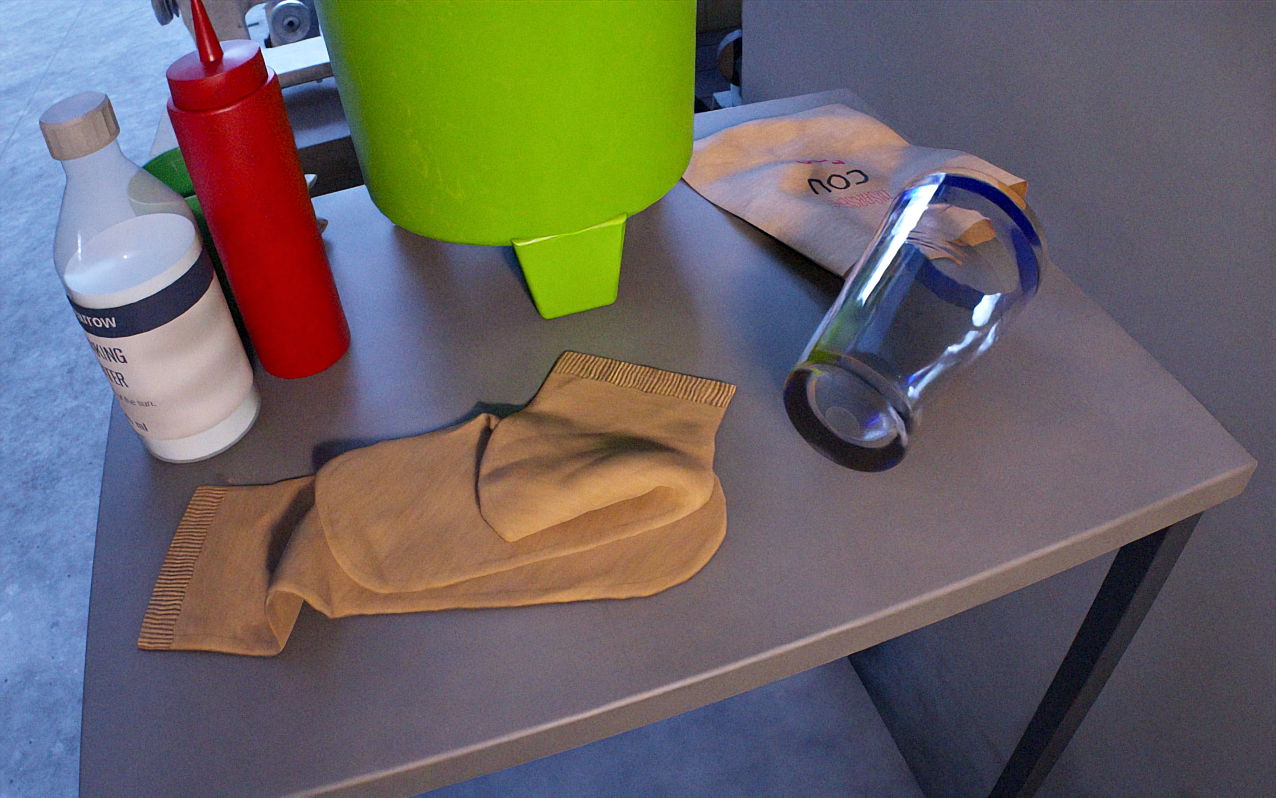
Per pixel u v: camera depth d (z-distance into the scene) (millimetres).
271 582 356
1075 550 401
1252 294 456
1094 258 578
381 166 483
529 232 485
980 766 913
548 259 497
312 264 466
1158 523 418
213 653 373
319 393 491
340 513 405
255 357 516
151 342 400
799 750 941
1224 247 467
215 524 422
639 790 919
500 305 538
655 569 395
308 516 397
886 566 392
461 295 547
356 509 413
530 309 534
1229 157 445
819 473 432
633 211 504
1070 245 599
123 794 325
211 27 386
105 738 342
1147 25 472
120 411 489
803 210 555
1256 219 439
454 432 458
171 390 420
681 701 365
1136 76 494
